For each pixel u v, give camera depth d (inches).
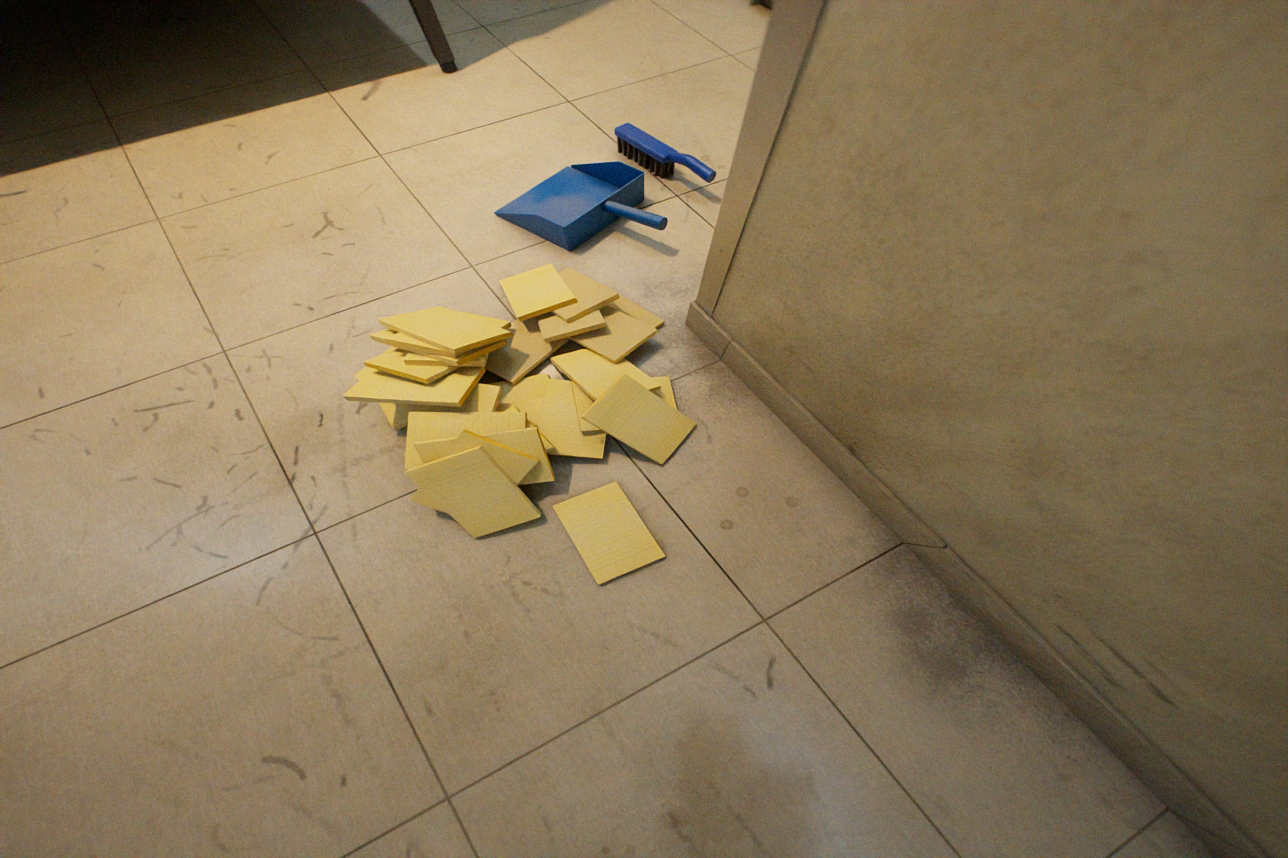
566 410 21.09
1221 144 5.53
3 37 34.57
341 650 18.00
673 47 34.90
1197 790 14.29
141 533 19.76
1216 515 8.44
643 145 27.54
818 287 13.57
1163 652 11.78
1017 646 17.50
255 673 17.65
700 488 20.82
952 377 11.55
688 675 17.77
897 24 7.48
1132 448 8.91
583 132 30.78
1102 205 6.84
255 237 26.69
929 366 11.96
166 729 16.89
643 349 23.82
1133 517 9.90
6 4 36.40
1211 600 9.67
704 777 16.46
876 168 9.49
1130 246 6.89
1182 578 9.90
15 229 26.76
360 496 20.51
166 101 31.67
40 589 18.80
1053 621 14.89
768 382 20.44
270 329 24.10
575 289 23.50
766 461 21.38
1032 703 17.50
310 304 24.78
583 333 22.75
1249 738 11.30
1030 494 11.99
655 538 19.88
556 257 26.30
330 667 17.76
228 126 30.67
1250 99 5.14
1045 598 14.43
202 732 16.86
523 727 17.02
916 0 7.07
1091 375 8.64
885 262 10.90
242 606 18.61
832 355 15.31
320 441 21.56
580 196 28.19
